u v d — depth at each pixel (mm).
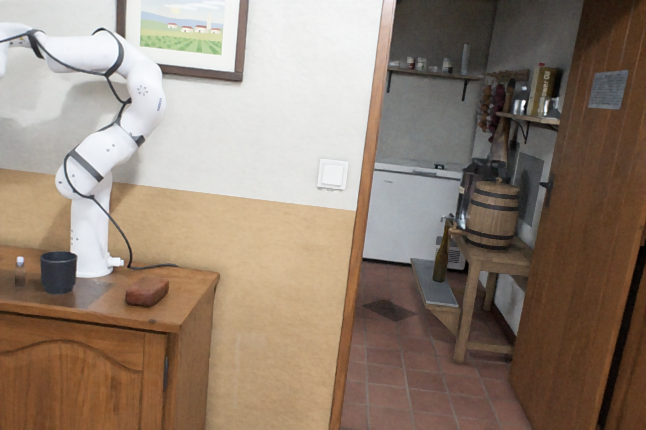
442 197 4529
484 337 3432
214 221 1653
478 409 2613
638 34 1951
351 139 1579
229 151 1606
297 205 1628
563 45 3121
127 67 1461
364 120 1566
